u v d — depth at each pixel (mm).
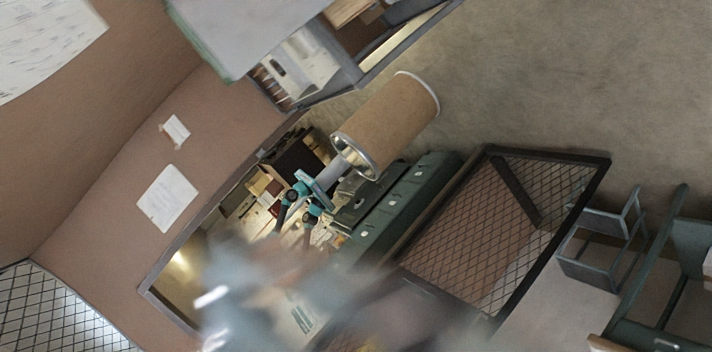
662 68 1346
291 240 106
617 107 1698
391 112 2628
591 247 2539
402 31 2400
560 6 1487
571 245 2670
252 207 10110
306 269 104
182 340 1869
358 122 2603
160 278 4951
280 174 5379
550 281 2568
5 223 935
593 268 2030
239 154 1952
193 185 1848
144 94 1260
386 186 3614
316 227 5980
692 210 1776
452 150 3225
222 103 1874
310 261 104
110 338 2536
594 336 1466
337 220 3768
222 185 1914
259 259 105
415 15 1894
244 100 1929
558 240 1754
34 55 481
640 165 1861
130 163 1661
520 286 1694
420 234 2414
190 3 636
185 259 7167
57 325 2098
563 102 1943
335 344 2325
